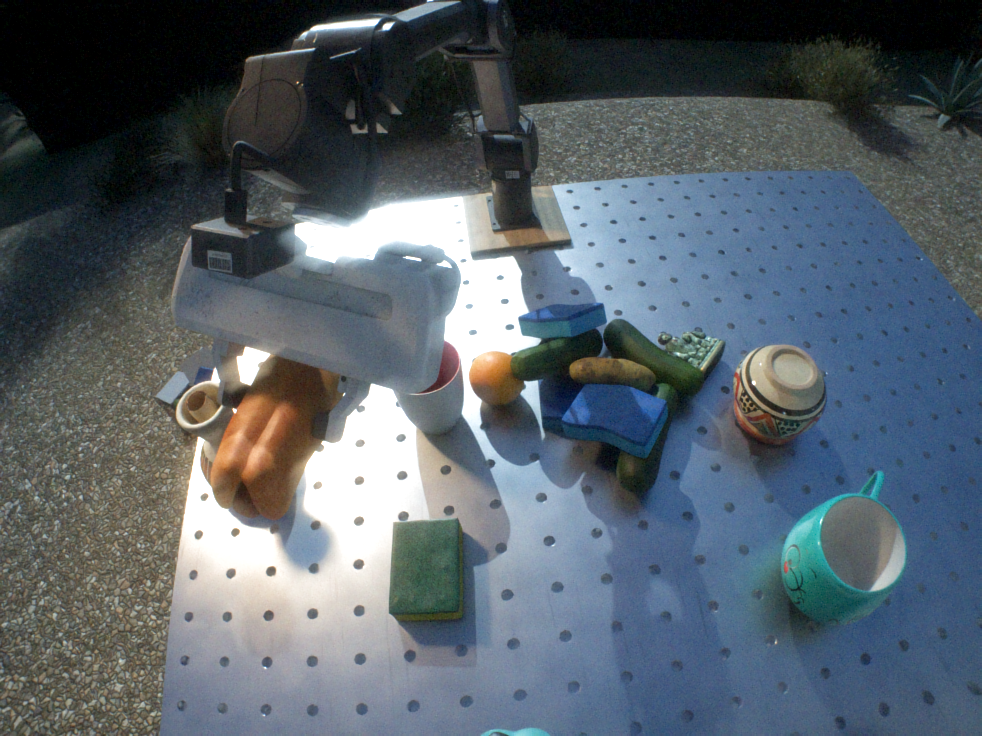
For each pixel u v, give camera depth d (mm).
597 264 835
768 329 721
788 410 551
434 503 613
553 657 496
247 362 776
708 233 868
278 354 346
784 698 434
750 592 508
